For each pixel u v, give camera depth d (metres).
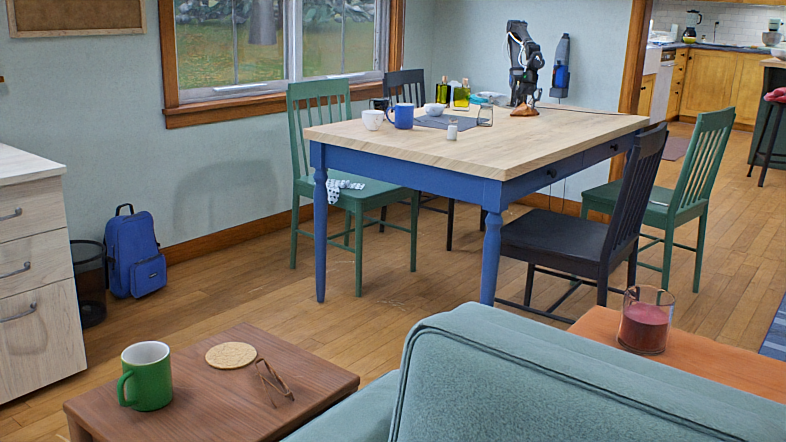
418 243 3.532
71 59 2.519
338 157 2.546
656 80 6.635
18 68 2.368
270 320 2.636
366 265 3.216
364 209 2.781
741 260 3.466
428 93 4.516
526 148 2.376
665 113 7.176
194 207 3.159
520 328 0.994
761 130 5.585
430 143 2.393
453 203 3.366
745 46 7.352
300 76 3.579
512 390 0.814
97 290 2.654
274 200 3.578
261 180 3.468
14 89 2.374
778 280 3.219
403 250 3.426
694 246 3.647
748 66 7.054
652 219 2.738
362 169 2.485
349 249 2.855
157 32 2.789
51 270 2.008
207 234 3.260
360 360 2.372
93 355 2.323
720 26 7.654
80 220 2.703
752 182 5.102
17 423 1.934
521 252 2.319
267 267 3.146
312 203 3.812
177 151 3.010
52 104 2.501
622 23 3.636
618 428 0.742
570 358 0.829
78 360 2.151
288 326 2.594
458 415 0.849
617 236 2.232
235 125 3.246
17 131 2.418
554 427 0.782
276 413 1.130
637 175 2.079
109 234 2.654
